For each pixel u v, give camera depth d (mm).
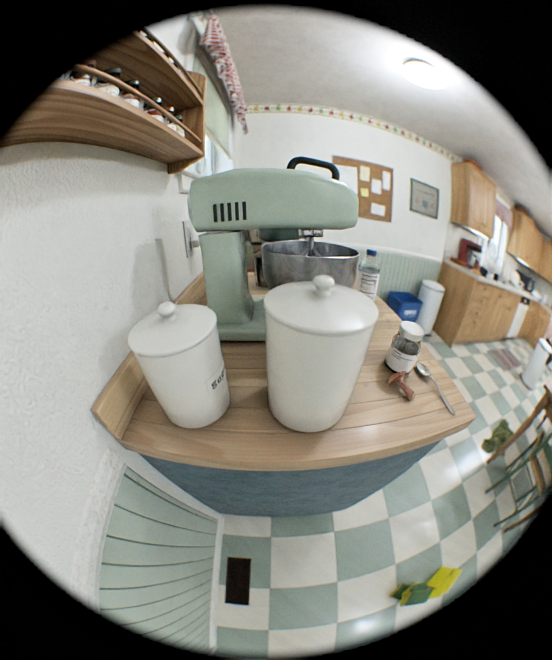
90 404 199
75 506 104
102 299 236
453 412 232
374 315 182
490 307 1403
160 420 267
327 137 1219
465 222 1231
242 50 288
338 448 229
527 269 1403
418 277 1918
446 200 1350
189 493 430
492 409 934
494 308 1399
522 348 1468
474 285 1297
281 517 720
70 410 160
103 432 213
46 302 133
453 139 684
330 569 436
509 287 1178
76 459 145
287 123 1163
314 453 227
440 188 1290
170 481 374
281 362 207
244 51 300
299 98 923
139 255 323
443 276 1785
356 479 326
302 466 231
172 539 286
